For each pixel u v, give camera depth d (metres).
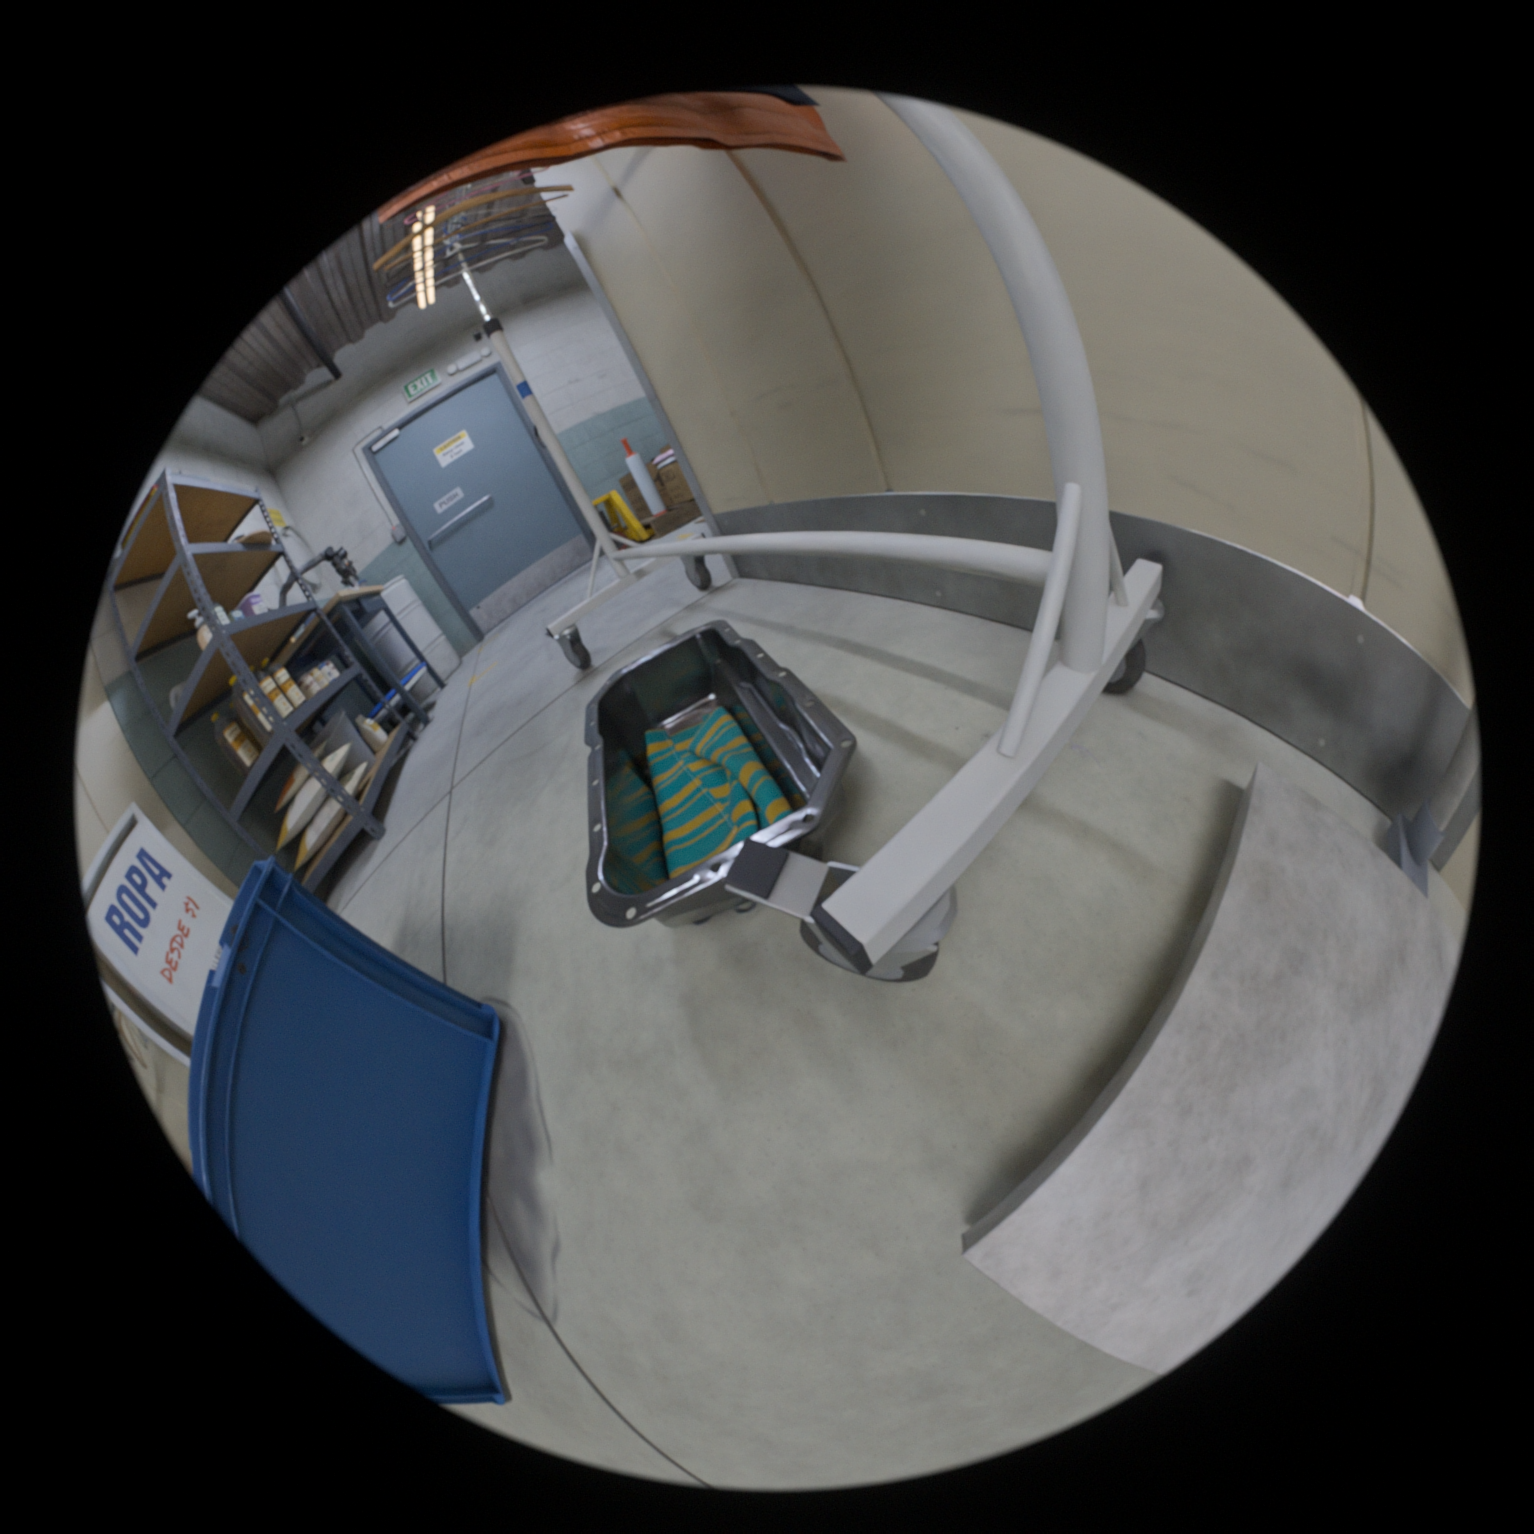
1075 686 0.224
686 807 0.507
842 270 0.261
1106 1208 0.099
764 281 0.329
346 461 1.415
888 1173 0.206
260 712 0.601
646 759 0.603
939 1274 0.137
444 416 1.796
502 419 2.116
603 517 2.547
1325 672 0.164
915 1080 0.247
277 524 1.085
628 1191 0.234
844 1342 0.109
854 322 0.332
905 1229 0.171
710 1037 0.320
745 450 0.701
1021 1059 0.228
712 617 0.958
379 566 2.081
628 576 0.975
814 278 0.296
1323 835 0.140
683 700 0.648
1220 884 0.200
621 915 0.285
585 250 0.353
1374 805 0.130
